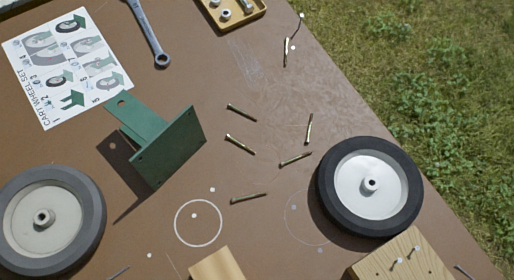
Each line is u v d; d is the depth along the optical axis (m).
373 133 0.825
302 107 0.839
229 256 0.650
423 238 0.711
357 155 0.774
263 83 0.856
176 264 0.708
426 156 1.599
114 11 0.903
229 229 0.736
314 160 0.796
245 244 0.727
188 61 0.865
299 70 0.873
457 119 1.693
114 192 0.750
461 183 1.569
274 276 0.709
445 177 1.563
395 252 0.699
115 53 0.862
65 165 0.764
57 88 0.823
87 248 0.673
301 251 0.728
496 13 1.914
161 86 0.839
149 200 0.748
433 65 1.739
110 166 0.768
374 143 0.769
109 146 0.783
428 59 1.794
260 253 0.723
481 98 1.710
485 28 1.884
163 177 0.746
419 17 1.885
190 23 0.903
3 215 0.685
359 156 0.775
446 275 0.689
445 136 1.660
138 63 0.856
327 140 0.814
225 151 0.793
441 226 0.760
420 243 0.708
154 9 0.911
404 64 1.783
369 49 1.785
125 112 0.715
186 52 0.874
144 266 0.704
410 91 1.700
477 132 1.634
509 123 1.648
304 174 0.784
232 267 0.644
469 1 1.921
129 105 0.722
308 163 0.793
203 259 0.646
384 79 1.748
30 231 0.688
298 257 0.724
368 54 1.784
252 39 0.896
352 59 1.778
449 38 1.839
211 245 0.723
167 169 0.741
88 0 0.910
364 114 0.841
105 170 0.765
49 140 0.781
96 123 0.800
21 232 0.687
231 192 0.762
